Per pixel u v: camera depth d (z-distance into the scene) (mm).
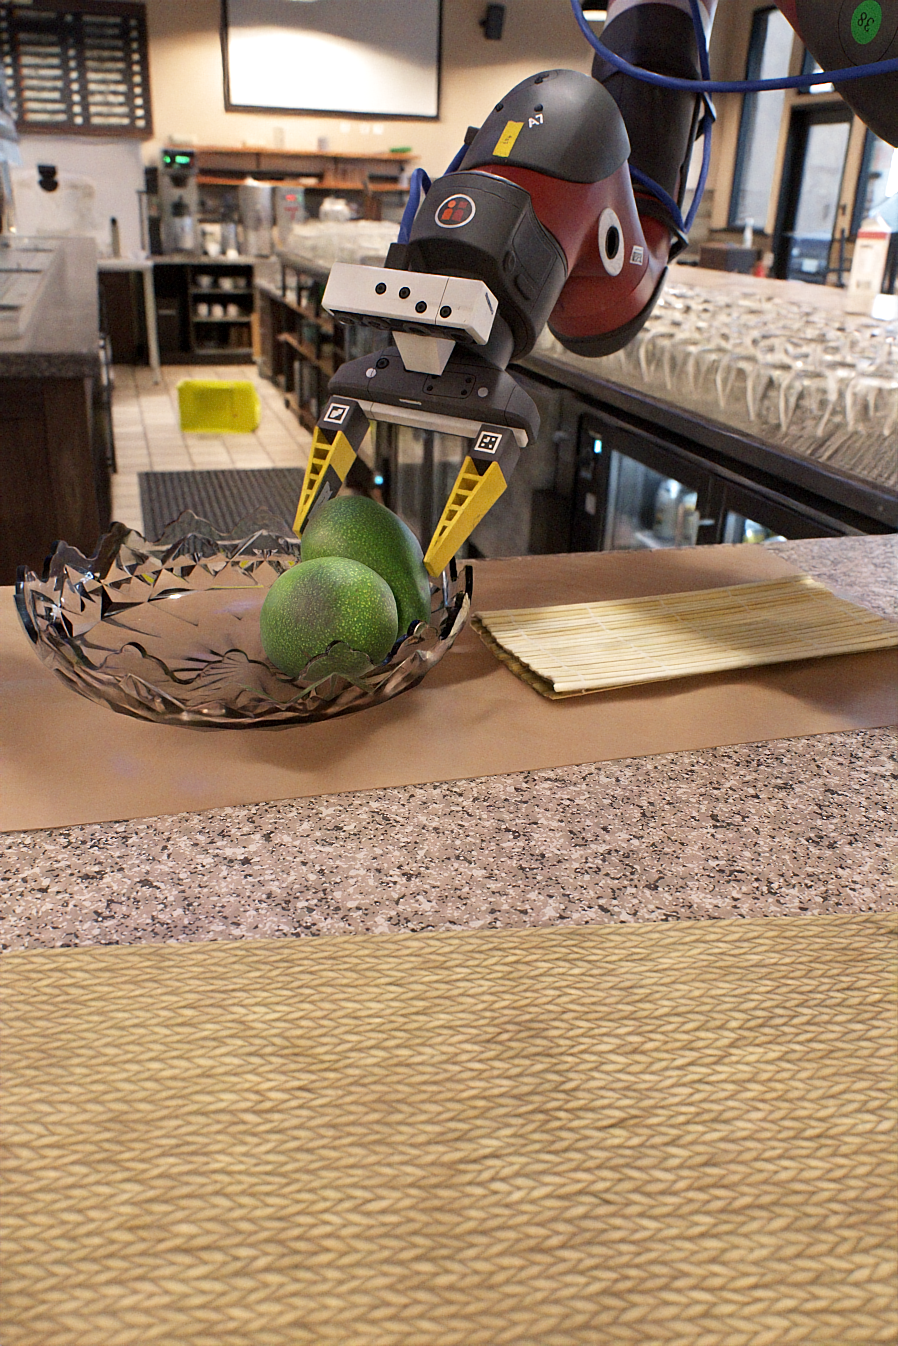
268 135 10997
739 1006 353
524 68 11434
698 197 832
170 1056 324
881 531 1602
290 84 10836
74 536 2105
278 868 423
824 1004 355
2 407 1979
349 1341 246
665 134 816
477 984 358
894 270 5992
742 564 799
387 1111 307
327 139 10991
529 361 2776
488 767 502
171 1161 289
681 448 2094
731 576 772
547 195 631
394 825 455
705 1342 248
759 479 1879
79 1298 253
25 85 10216
